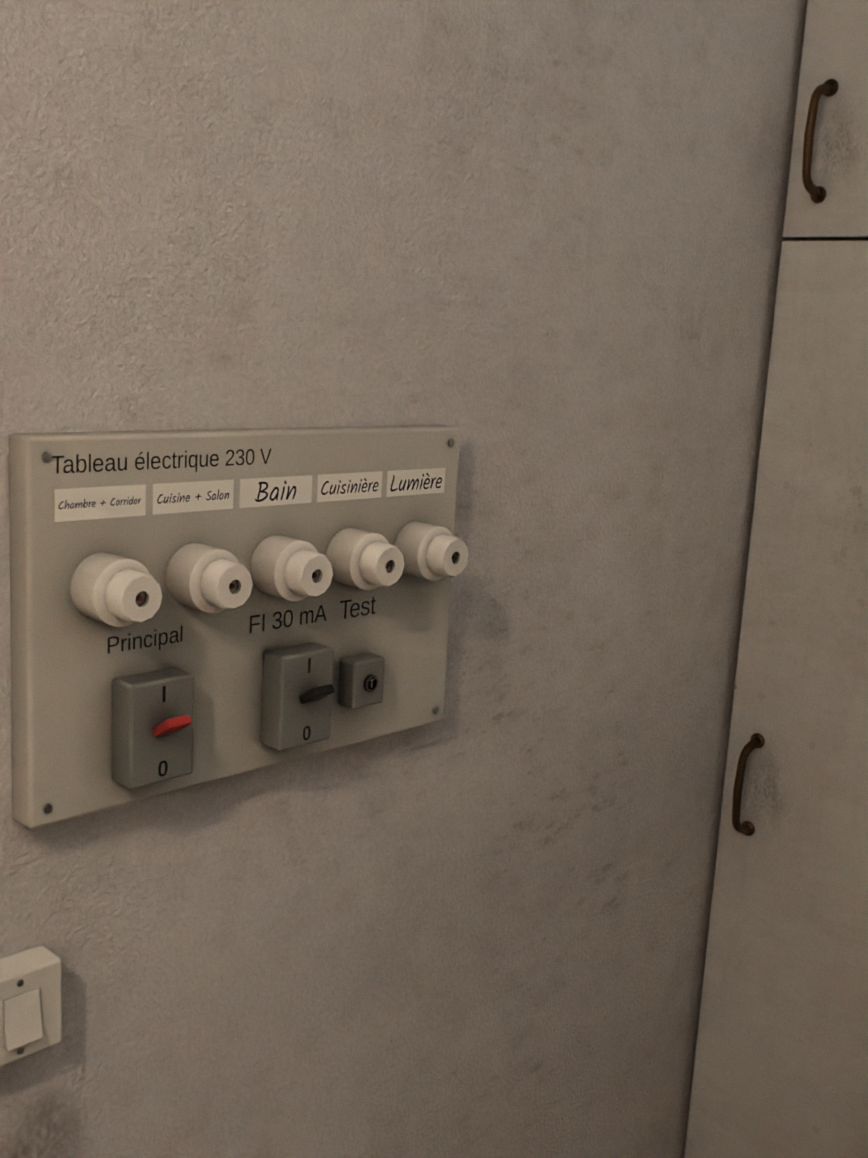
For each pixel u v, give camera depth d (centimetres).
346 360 115.1
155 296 99.5
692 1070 189.6
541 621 143.1
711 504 165.2
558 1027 160.6
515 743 143.6
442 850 137.5
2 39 87.2
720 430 163.6
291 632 112.0
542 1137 162.5
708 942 182.8
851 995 168.0
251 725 110.5
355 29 109.2
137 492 97.9
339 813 124.8
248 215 104.5
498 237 126.8
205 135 100.2
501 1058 152.6
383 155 114.0
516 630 140.1
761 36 154.5
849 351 159.1
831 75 157.0
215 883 114.7
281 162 106.0
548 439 138.3
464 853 140.4
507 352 130.9
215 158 101.2
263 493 106.9
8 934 100.0
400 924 134.6
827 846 168.2
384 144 113.8
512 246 128.6
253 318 106.7
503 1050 152.6
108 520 96.5
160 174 97.9
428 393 123.5
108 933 107.0
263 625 109.5
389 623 120.9
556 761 150.0
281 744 109.7
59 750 96.9
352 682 115.8
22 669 94.5
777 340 165.7
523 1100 157.7
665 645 163.1
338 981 129.0
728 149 153.6
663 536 158.3
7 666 95.8
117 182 95.4
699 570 165.9
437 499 122.7
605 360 143.2
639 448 151.1
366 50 110.4
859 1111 168.9
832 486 162.5
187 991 114.6
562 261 134.7
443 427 122.0
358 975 131.1
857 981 167.2
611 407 145.6
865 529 160.0
